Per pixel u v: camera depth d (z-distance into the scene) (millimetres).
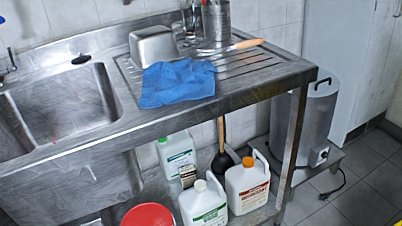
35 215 620
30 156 519
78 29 983
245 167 1086
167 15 1109
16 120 883
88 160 557
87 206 689
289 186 1090
